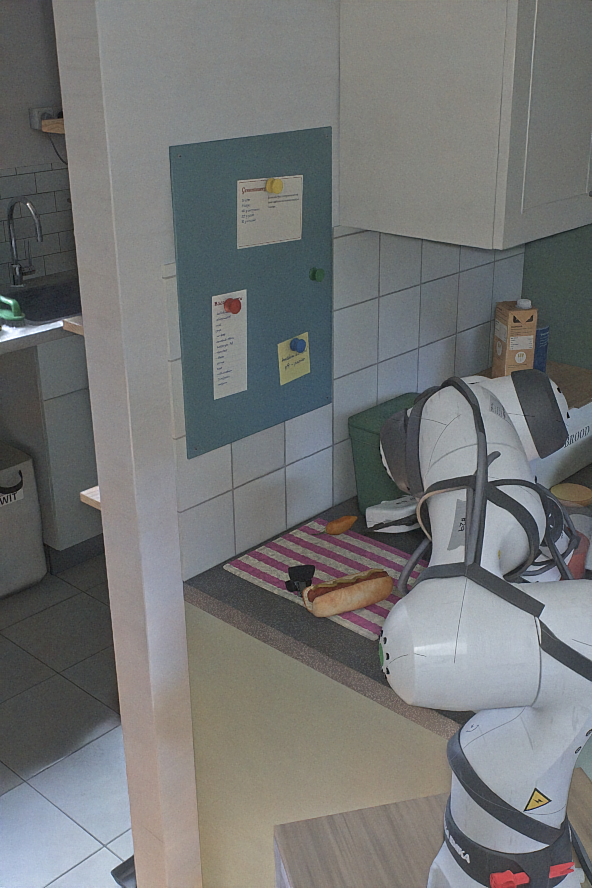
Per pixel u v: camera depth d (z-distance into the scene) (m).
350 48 1.681
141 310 1.534
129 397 1.560
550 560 1.430
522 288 2.310
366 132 1.708
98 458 1.664
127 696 1.827
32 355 3.247
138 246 1.499
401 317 2.003
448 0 1.534
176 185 1.503
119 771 2.655
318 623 1.620
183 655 1.800
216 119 1.546
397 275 1.959
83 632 3.254
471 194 1.605
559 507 1.436
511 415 1.139
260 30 1.564
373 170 1.721
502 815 0.942
